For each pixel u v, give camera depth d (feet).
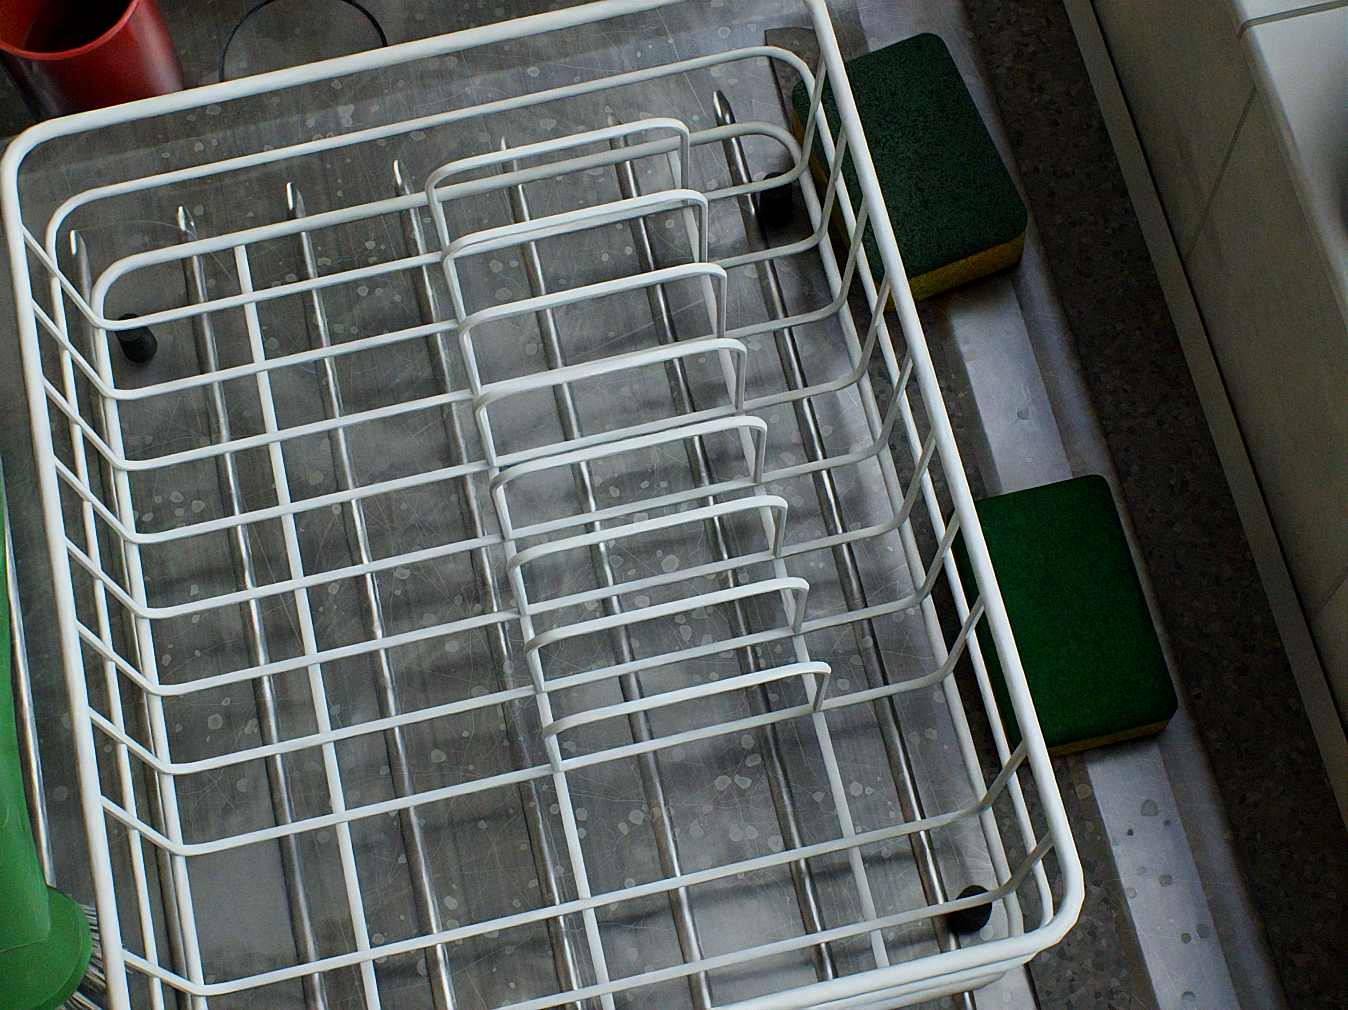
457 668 2.799
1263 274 2.630
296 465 2.904
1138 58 2.922
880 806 2.719
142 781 2.762
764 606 2.814
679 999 2.645
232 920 2.697
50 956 2.542
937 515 2.588
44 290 3.007
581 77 3.086
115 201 3.051
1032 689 2.641
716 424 2.546
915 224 2.858
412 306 2.979
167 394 2.946
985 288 2.937
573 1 3.758
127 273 3.012
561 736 2.763
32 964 2.540
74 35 3.741
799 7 3.099
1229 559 2.801
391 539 2.863
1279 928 2.637
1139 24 2.886
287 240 3.021
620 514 2.777
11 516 2.892
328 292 2.991
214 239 2.927
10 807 2.607
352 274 2.906
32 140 2.633
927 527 2.830
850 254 2.723
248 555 2.857
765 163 3.037
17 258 2.573
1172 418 2.871
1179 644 2.764
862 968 2.651
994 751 2.725
